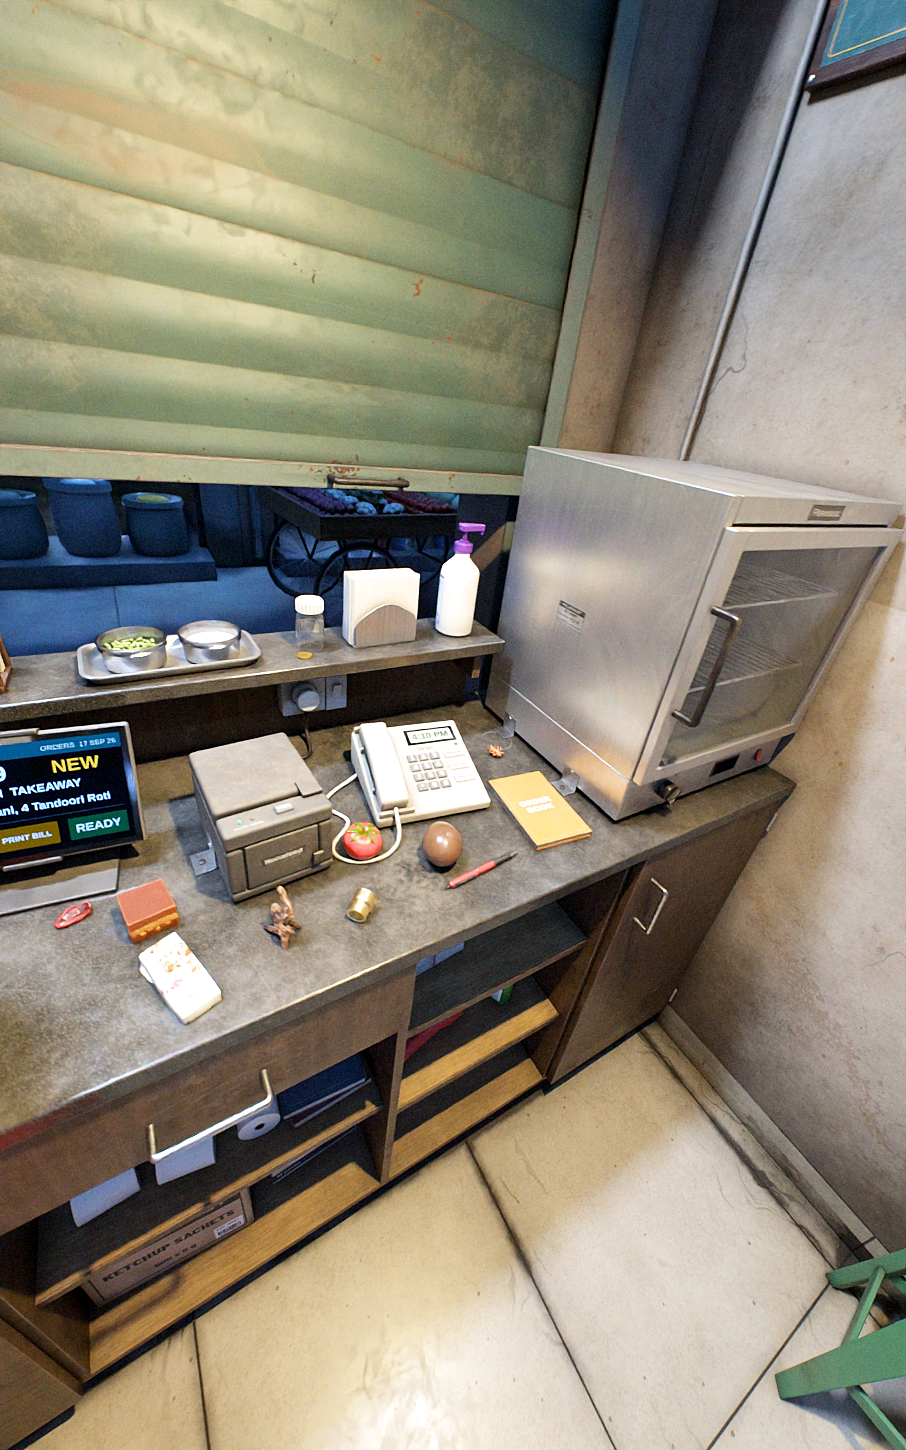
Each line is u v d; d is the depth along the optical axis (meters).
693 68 1.021
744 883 1.264
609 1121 1.357
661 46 0.975
